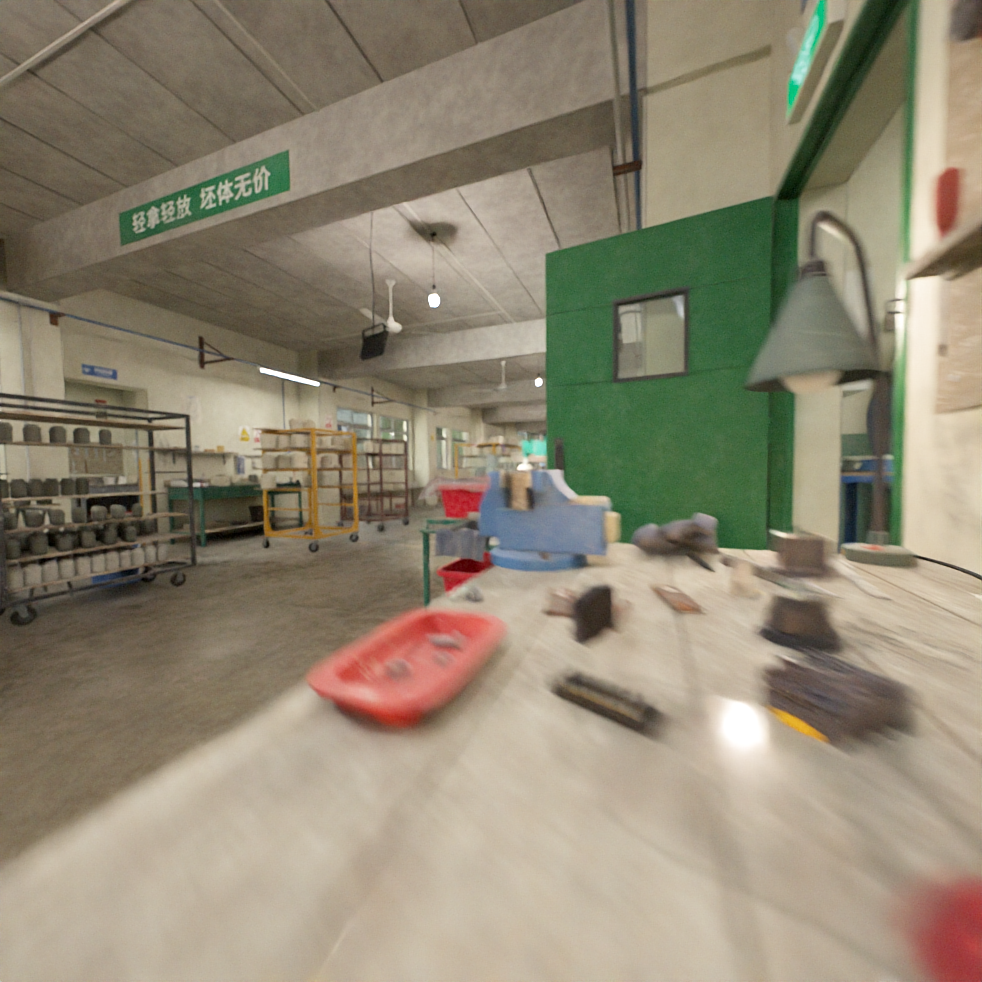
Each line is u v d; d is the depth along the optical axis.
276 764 0.236
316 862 0.176
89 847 0.185
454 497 2.473
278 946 0.145
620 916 0.154
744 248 1.660
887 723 0.251
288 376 6.625
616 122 2.040
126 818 0.200
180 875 0.171
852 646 0.382
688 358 1.765
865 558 0.691
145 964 0.140
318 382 7.216
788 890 0.162
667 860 0.175
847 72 1.118
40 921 0.154
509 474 0.709
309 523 6.122
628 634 0.413
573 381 1.994
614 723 0.269
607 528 0.679
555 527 0.690
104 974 0.138
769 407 1.709
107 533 3.196
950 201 0.578
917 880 0.165
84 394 8.088
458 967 0.138
